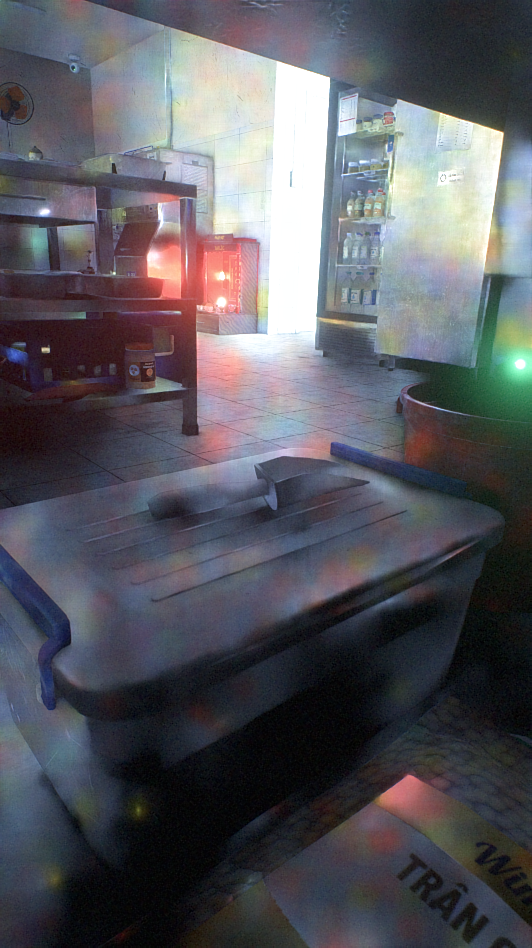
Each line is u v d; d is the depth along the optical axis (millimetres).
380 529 509
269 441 2098
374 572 434
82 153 7535
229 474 640
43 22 5963
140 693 309
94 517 519
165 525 507
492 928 233
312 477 520
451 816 283
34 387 1925
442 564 464
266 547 473
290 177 5313
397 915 239
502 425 645
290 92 5090
